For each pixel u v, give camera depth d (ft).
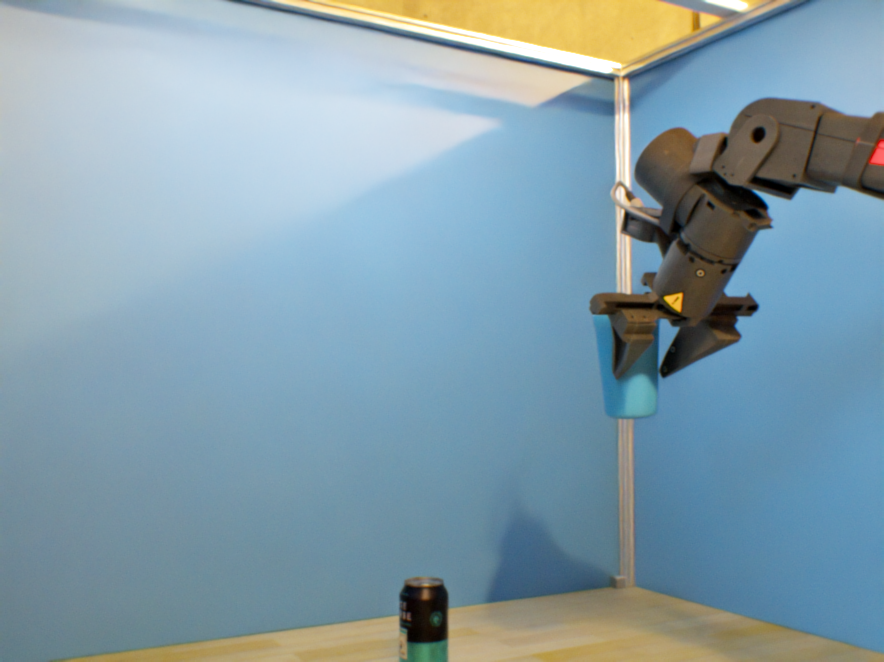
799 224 4.275
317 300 4.381
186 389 4.058
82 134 3.900
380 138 4.588
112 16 3.985
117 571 3.879
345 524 4.391
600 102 5.291
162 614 3.959
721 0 4.485
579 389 5.112
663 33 8.360
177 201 4.081
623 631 4.201
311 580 4.294
